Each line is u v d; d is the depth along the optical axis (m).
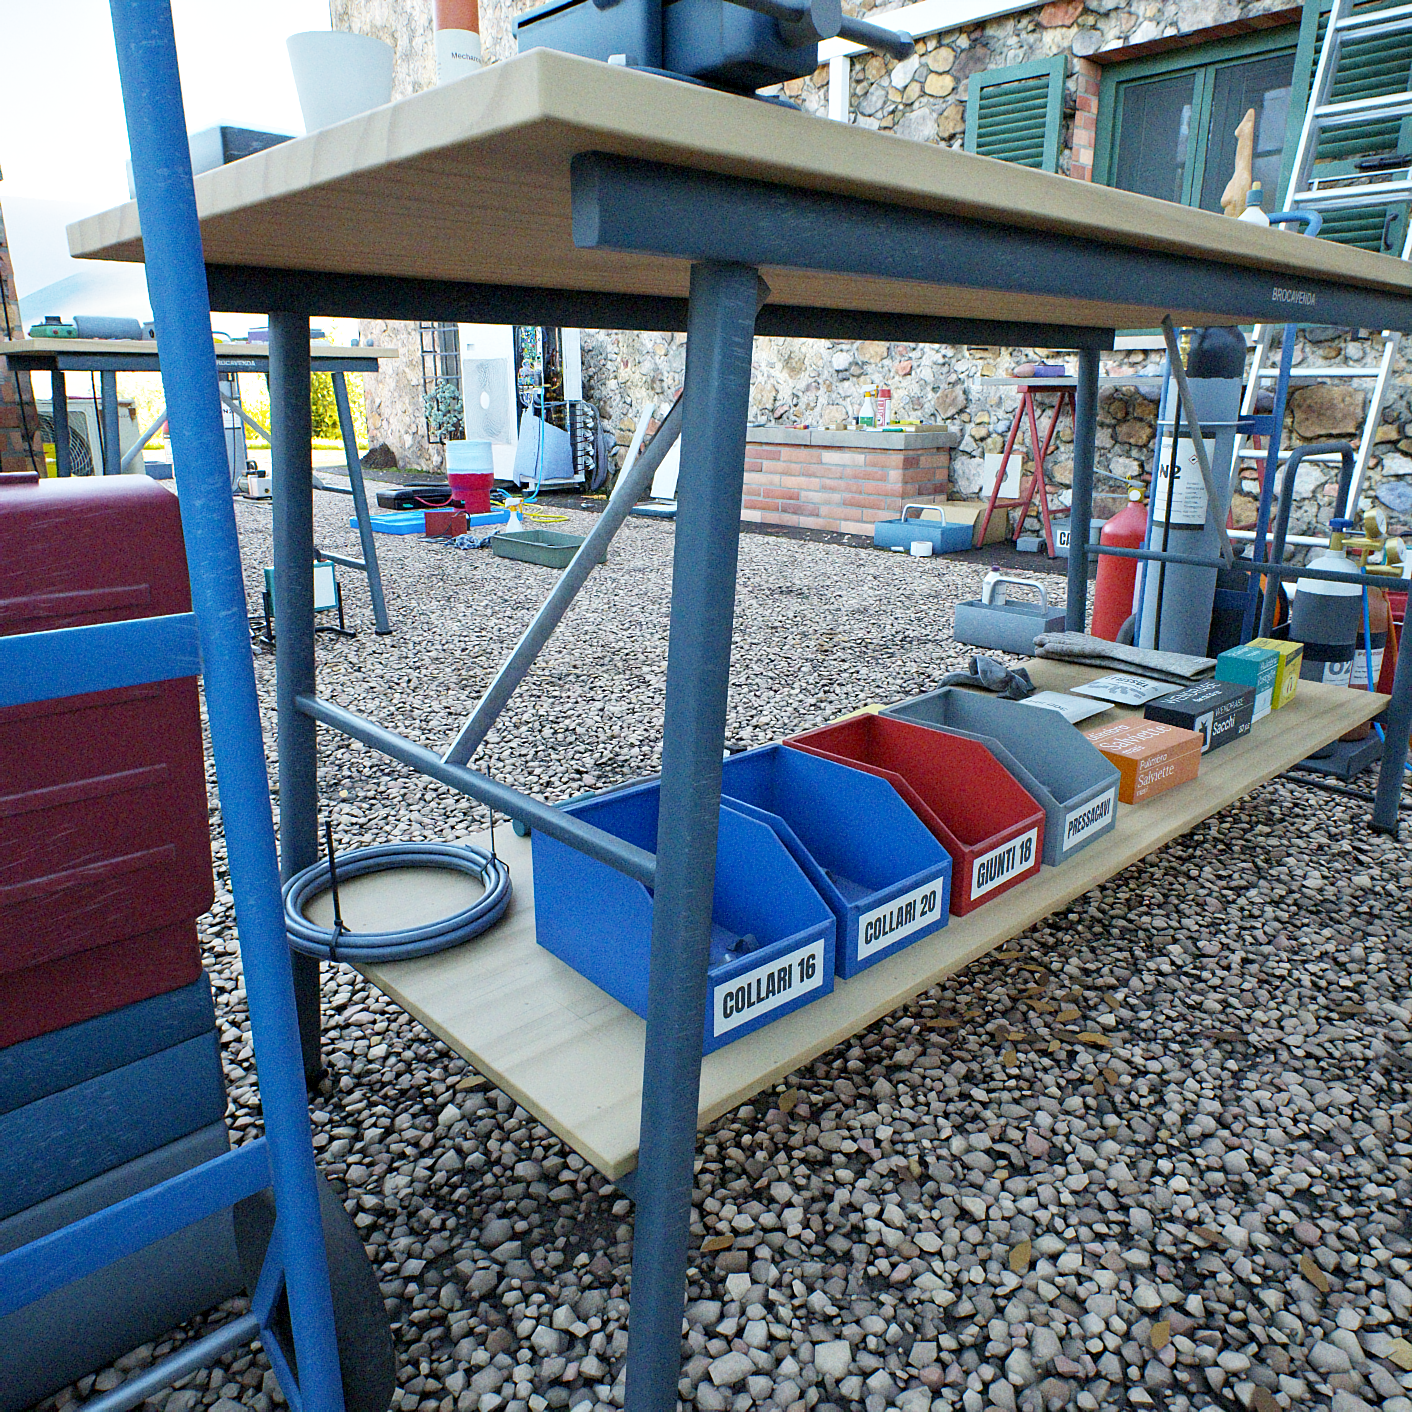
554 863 0.942
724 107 0.497
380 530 5.494
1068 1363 0.831
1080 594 2.110
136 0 0.446
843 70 5.393
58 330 2.510
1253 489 4.430
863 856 1.090
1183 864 1.719
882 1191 1.024
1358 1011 1.291
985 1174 1.042
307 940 0.963
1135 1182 1.029
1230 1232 0.963
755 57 0.503
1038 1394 0.809
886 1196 1.009
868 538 5.325
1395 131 3.755
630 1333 0.744
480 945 0.991
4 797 0.635
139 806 0.691
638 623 3.422
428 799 1.963
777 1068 0.817
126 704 0.661
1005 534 5.321
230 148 0.762
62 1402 0.801
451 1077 1.177
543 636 0.913
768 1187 1.026
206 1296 0.873
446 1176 1.039
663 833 0.661
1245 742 1.556
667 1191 0.703
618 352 7.152
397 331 9.178
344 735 2.341
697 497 0.608
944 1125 1.100
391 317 1.078
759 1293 0.899
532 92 0.437
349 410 3.038
